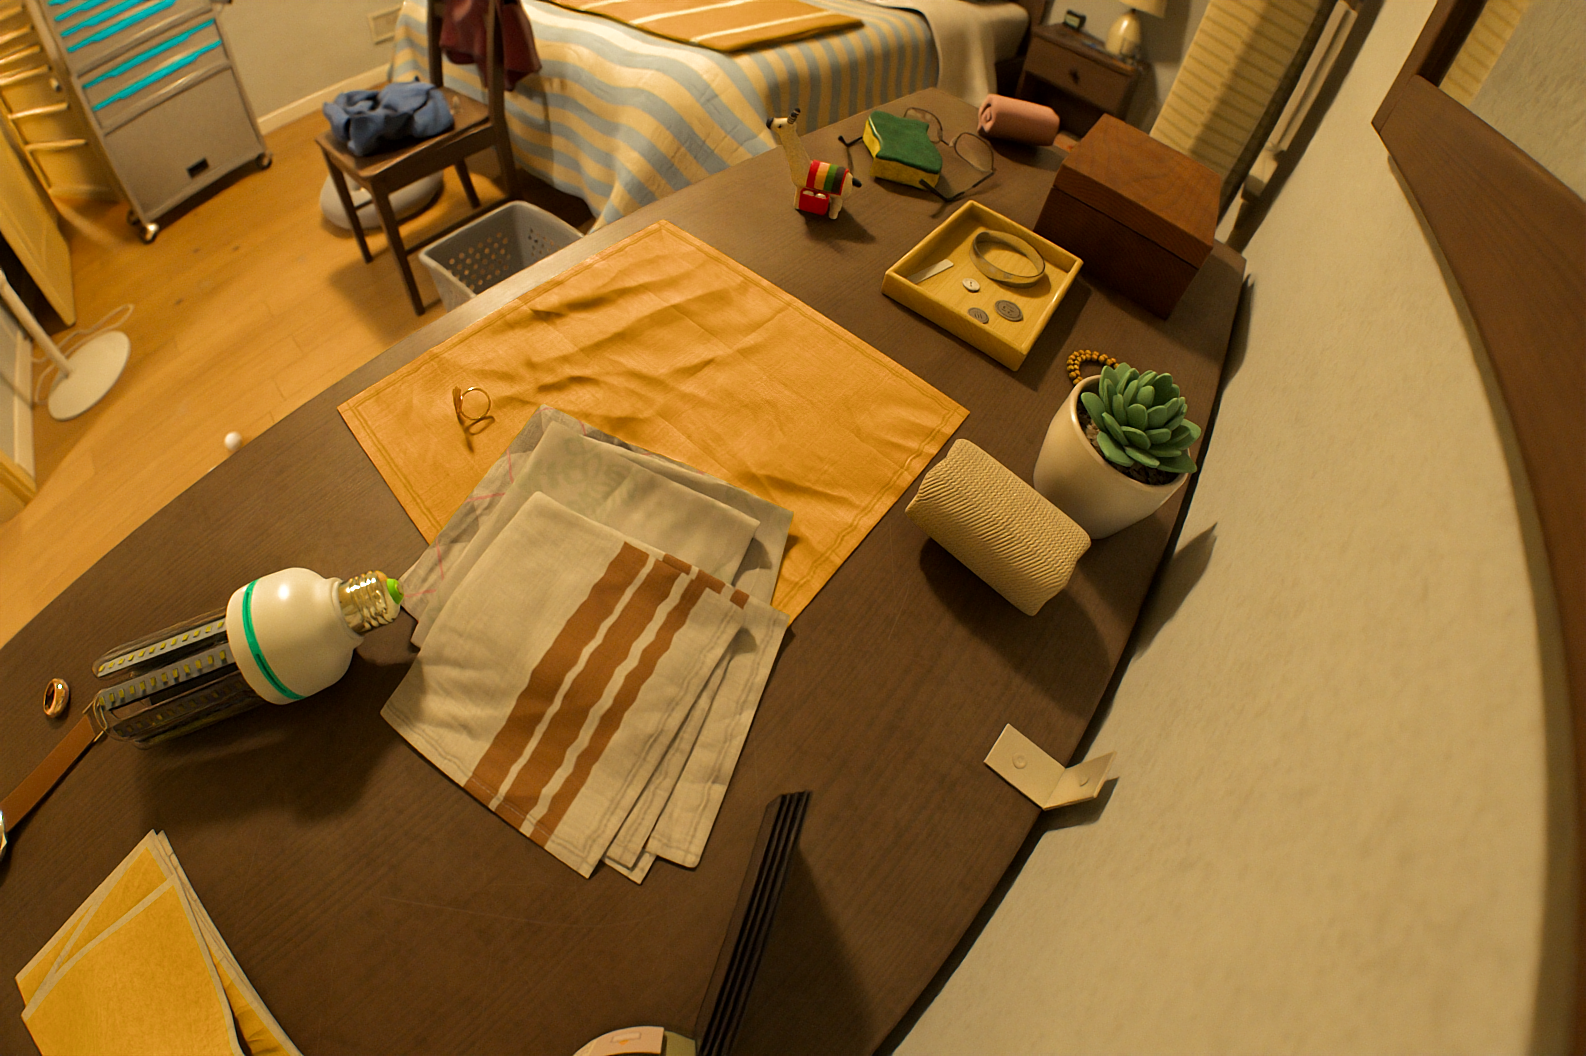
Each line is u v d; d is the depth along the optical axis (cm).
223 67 168.3
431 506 31.8
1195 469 27.7
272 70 215.9
